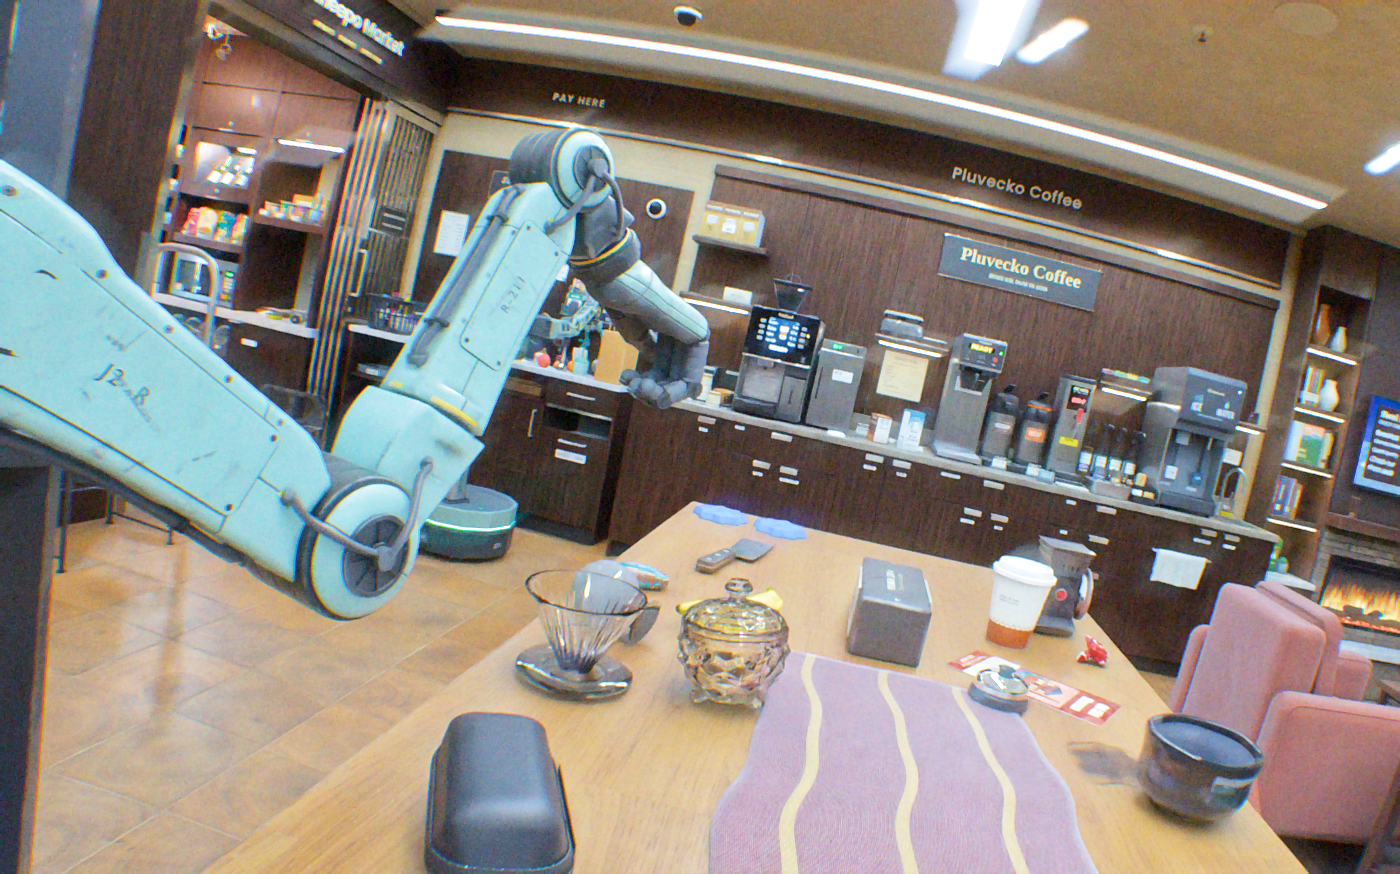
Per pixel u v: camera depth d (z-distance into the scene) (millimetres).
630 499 4124
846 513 4090
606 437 4765
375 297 4162
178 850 1336
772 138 4594
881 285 4634
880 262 4625
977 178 4569
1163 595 4063
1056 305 4606
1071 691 998
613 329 4715
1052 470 4094
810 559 1411
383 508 478
